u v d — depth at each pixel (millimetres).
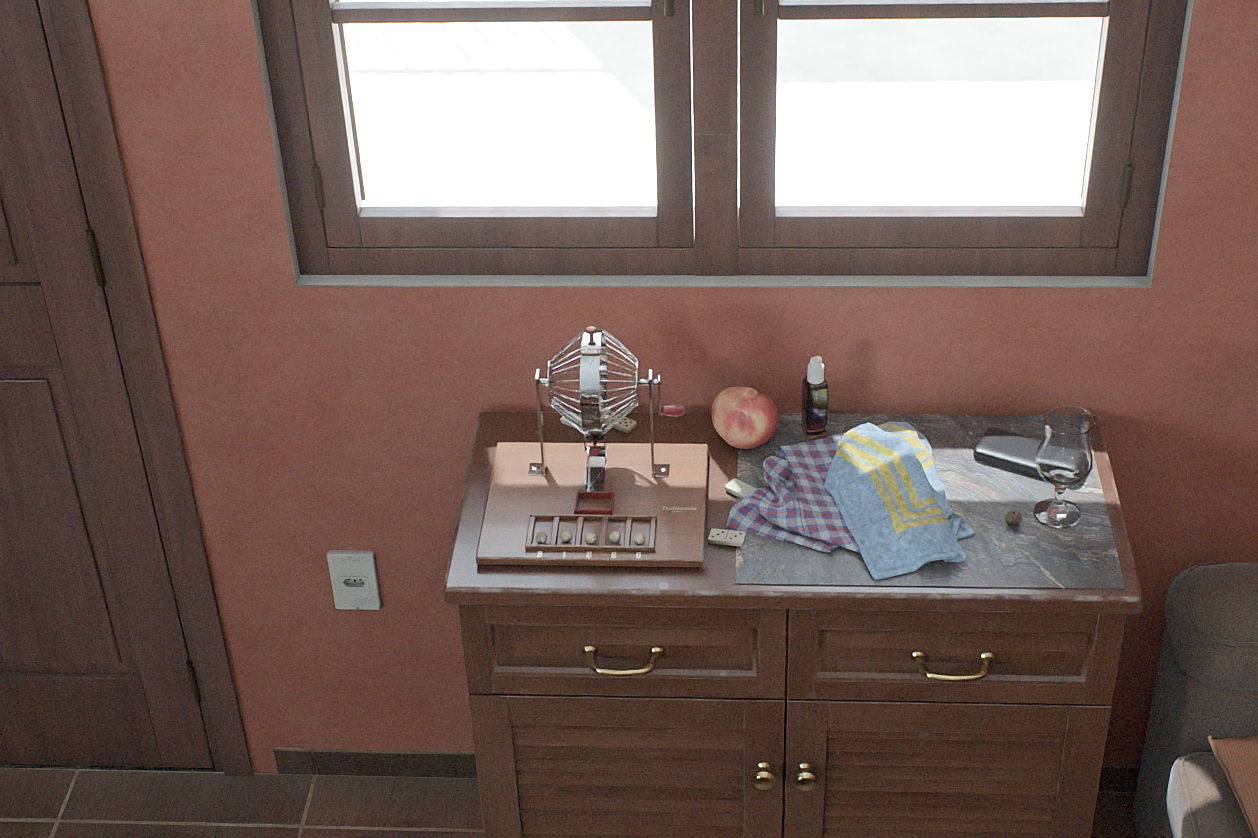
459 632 3072
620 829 2729
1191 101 2442
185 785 3279
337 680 3153
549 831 2738
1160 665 2831
